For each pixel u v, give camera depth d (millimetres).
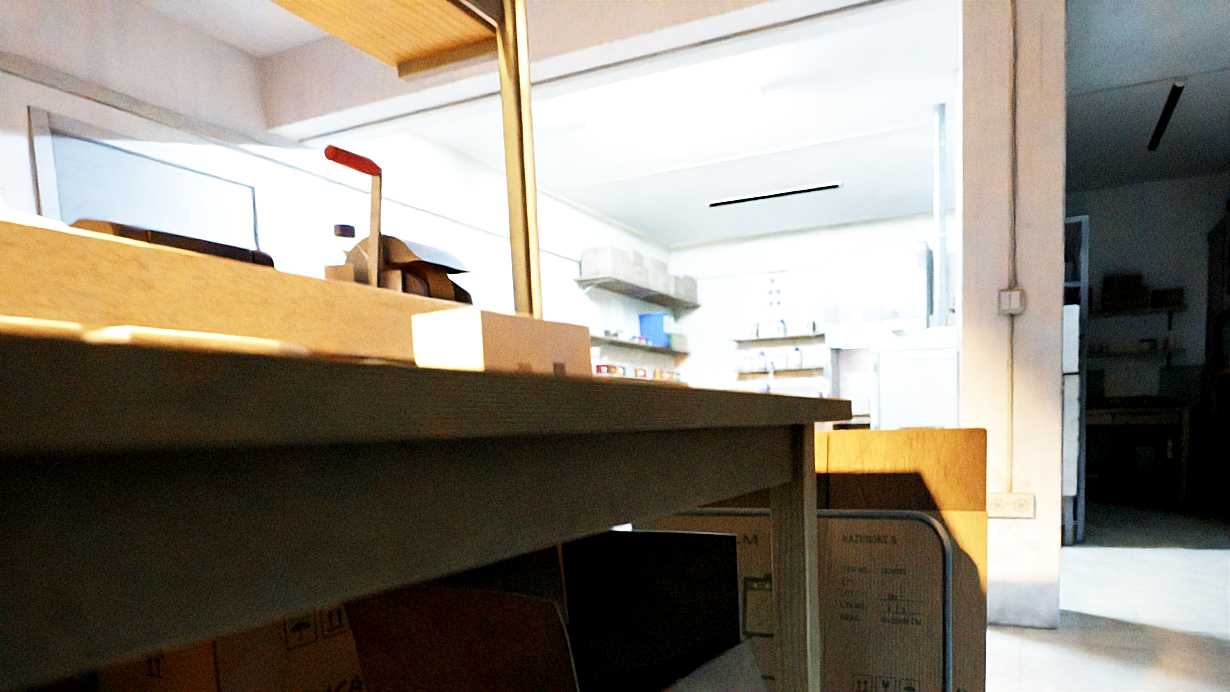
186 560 334
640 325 7453
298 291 996
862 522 1445
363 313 1092
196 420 268
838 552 1460
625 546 1215
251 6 3365
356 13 1313
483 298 5372
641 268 6802
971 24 2575
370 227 1275
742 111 4662
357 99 3617
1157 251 6391
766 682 1501
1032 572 2688
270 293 959
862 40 3837
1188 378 6404
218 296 899
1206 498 6183
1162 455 6537
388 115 3721
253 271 938
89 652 300
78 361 235
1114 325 6571
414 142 4772
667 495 769
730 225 7323
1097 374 6661
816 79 4258
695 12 2940
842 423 7370
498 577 1151
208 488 343
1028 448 2649
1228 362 5562
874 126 4966
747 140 5141
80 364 236
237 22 3491
